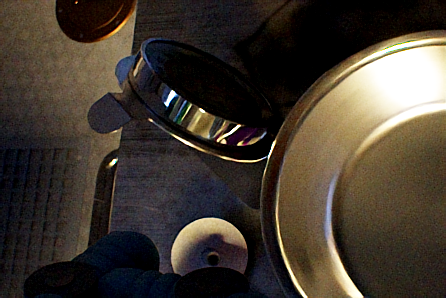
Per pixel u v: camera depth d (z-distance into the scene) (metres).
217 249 0.372
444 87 0.347
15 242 1.574
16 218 1.587
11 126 1.654
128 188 0.413
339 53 0.388
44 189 1.580
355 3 0.392
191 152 0.405
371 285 0.349
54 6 1.691
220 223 0.373
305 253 0.340
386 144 0.362
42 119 1.630
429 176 0.351
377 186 0.358
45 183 1.589
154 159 0.411
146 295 0.182
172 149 0.409
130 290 0.184
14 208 1.601
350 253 0.355
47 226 1.562
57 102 1.627
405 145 0.358
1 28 1.729
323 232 0.356
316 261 0.344
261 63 0.403
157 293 0.182
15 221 1.592
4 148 1.640
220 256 0.372
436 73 0.341
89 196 1.545
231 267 0.373
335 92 0.338
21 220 1.582
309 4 0.401
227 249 0.373
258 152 0.355
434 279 0.340
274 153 0.334
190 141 0.331
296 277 0.322
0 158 1.644
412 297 0.341
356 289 0.349
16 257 1.570
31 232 1.566
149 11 0.435
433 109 0.357
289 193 0.340
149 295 0.182
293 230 0.339
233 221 0.387
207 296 0.177
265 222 0.328
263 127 0.344
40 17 1.697
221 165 0.396
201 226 0.371
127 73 0.354
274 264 0.322
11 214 1.600
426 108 0.357
